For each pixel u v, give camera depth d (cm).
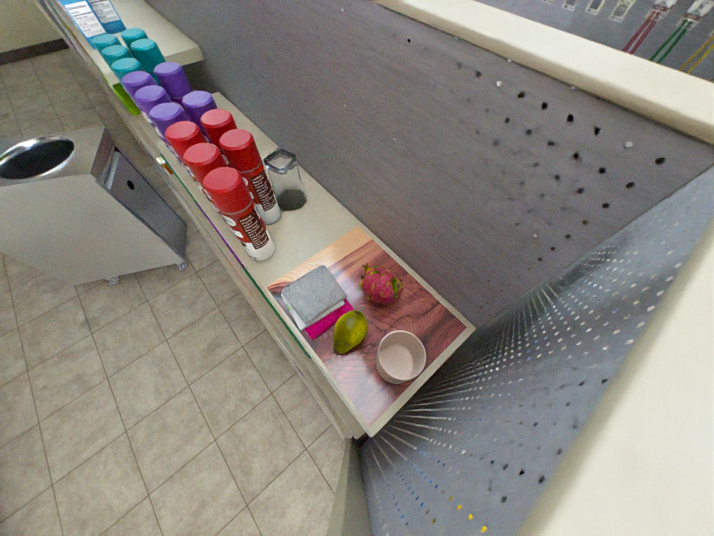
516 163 29.2
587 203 26.1
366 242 64.8
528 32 24.6
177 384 137.4
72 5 76.8
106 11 86.7
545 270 34.1
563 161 25.6
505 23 25.6
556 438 20.8
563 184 26.8
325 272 59.0
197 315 156.3
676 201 45.2
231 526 110.4
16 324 152.4
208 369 141.3
